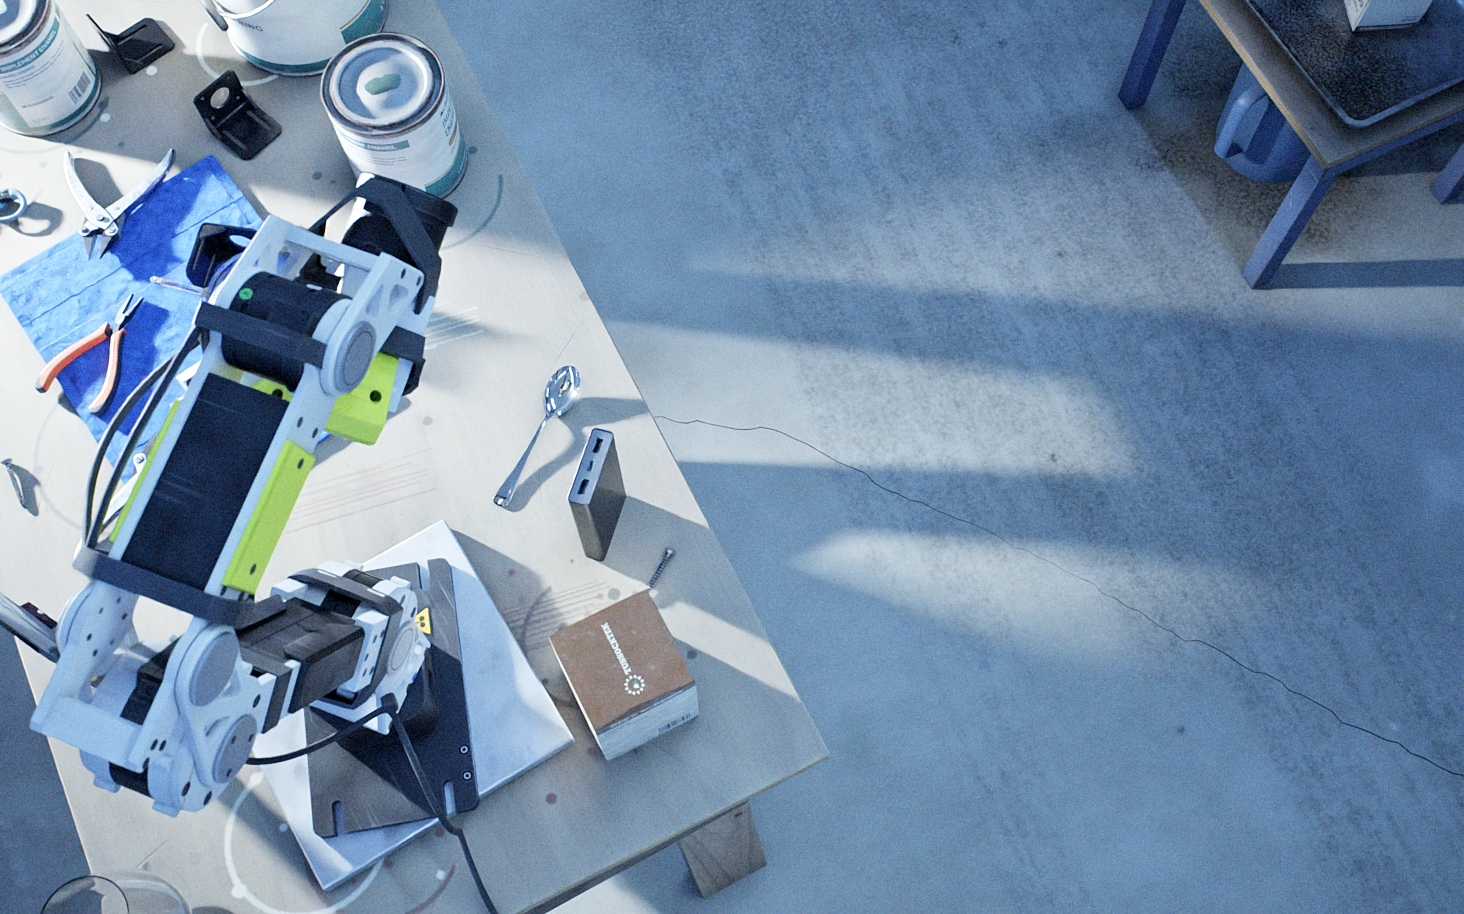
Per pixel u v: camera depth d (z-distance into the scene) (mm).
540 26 2414
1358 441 2135
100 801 1214
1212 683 2001
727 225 2272
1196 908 1891
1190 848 1919
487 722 1221
